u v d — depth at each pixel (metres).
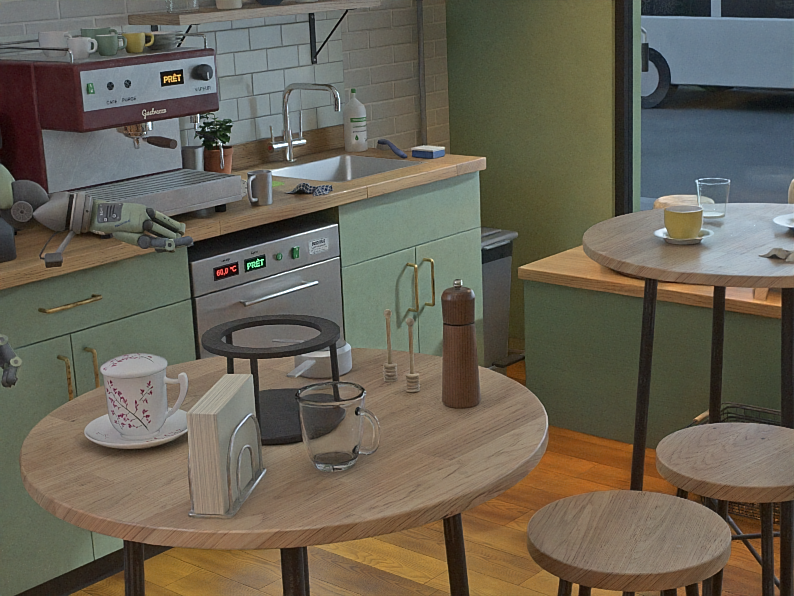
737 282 2.597
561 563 2.080
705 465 2.425
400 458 1.753
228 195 3.816
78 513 1.637
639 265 2.708
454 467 1.716
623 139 4.962
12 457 3.357
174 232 2.188
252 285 3.891
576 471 4.316
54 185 3.658
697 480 2.368
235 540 1.560
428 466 1.723
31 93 3.586
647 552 2.097
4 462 3.342
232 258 3.818
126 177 3.837
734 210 3.181
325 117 4.899
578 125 5.050
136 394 1.806
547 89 5.104
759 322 4.120
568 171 5.124
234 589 3.625
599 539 2.149
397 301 4.398
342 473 1.712
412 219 4.400
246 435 1.674
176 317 3.698
